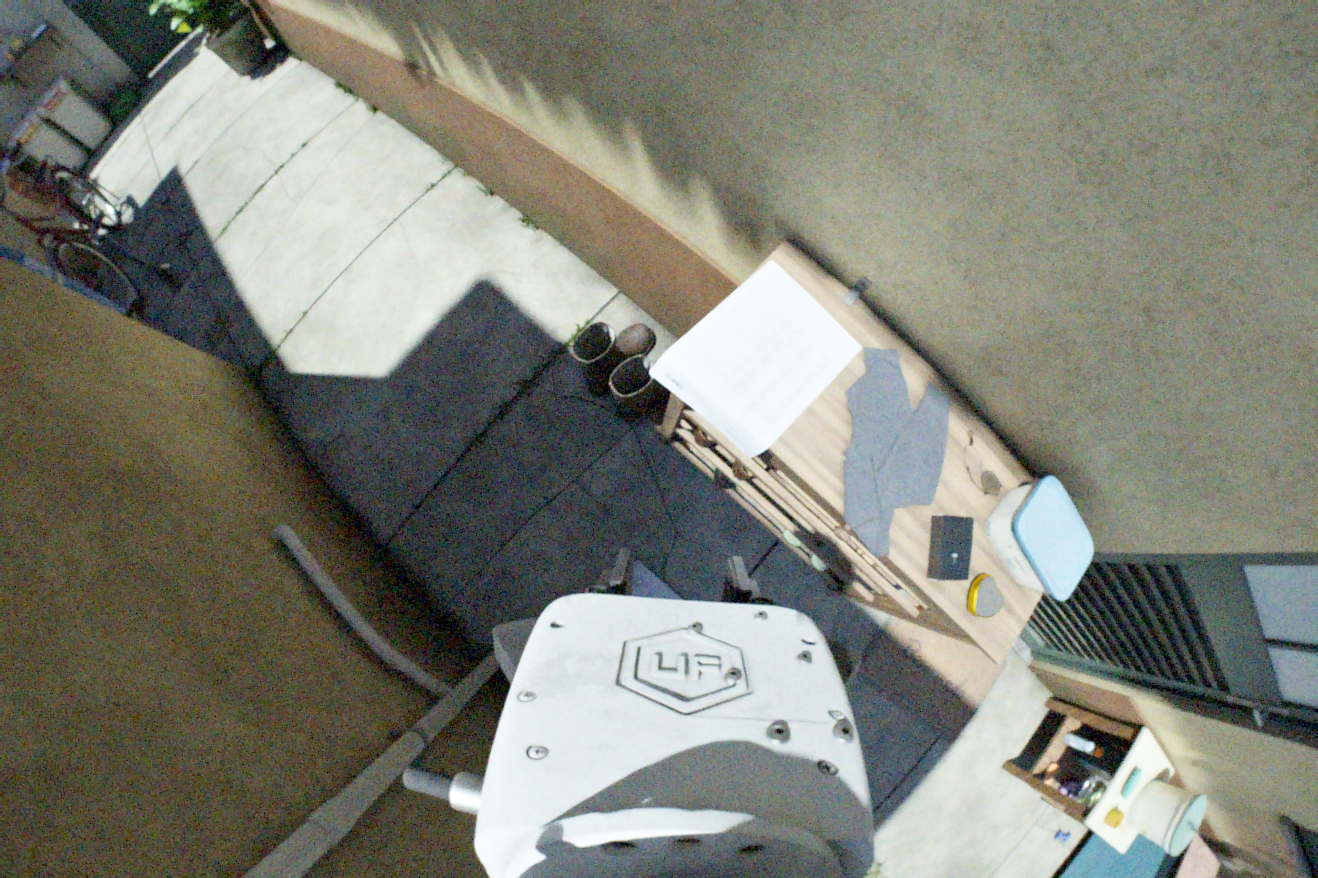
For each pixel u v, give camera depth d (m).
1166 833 0.573
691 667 0.122
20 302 0.365
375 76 1.335
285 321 1.487
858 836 0.068
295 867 0.296
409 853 0.503
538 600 1.380
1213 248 0.217
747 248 0.872
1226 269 0.214
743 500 1.380
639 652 0.129
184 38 1.845
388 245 1.557
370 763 0.628
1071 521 0.581
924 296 0.627
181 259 1.514
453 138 1.399
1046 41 0.225
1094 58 0.201
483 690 1.175
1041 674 1.337
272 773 0.432
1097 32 0.179
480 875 0.560
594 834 0.062
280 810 0.387
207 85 1.754
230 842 0.273
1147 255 0.294
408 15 0.839
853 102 0.448
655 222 1.012
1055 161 0.316
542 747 0.090
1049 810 1.277
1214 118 0.143
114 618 0.351
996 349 0.587
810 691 0.114
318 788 0.483
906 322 0.704
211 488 0.814
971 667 1.389
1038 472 0.694
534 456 1.456
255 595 0.720
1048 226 0.380
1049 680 1.311
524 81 0.855
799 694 0.112
